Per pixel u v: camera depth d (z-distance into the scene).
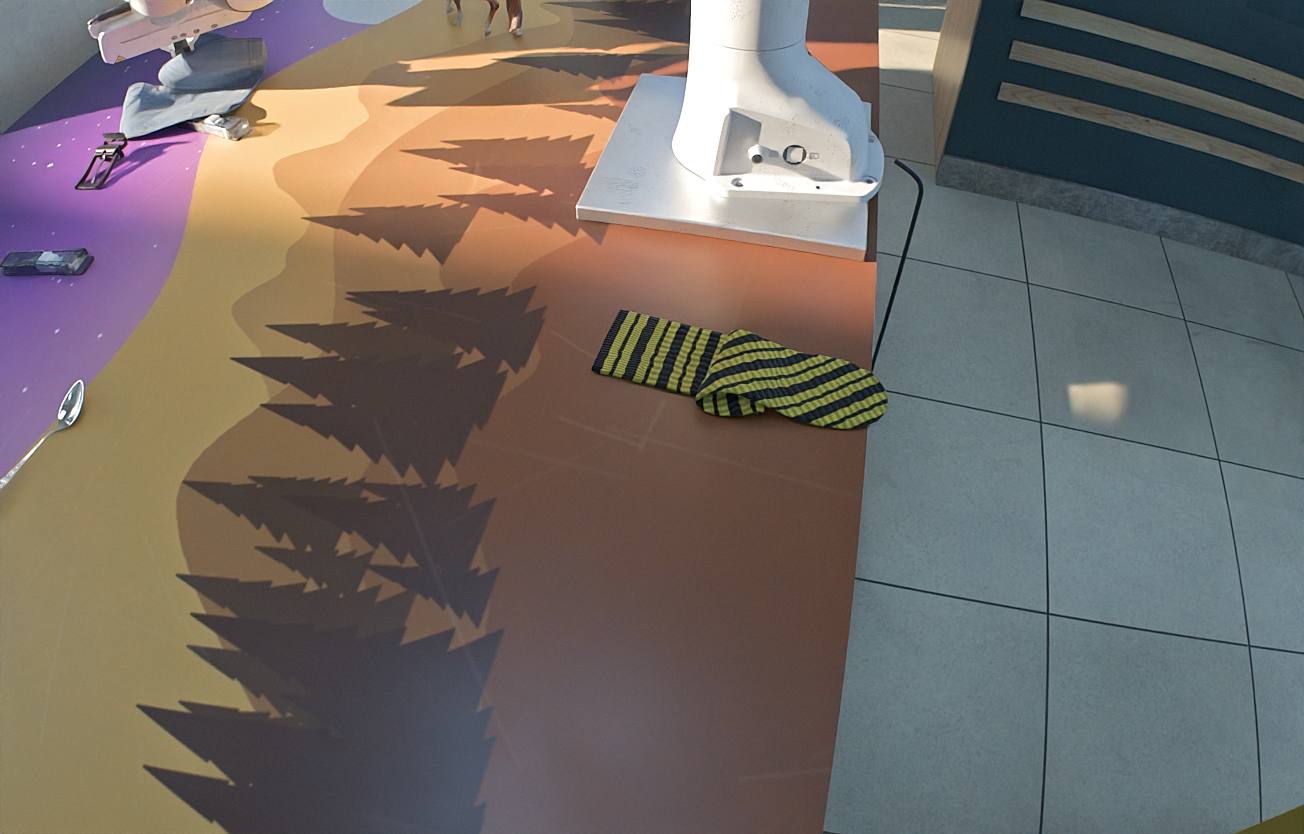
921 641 1.294
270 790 0.436
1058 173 1.968
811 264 0.729
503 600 0.523
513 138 0.870
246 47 0.938
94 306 0.718
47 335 0.694
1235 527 1.400
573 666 0.494
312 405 0.631
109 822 0.412
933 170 2.153
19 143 0.962
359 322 0.690
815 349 0.661
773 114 0.718
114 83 1.050
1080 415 1.594
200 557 0.540
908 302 1.810
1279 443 1.530
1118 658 1.248
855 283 0.712
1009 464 1.519
